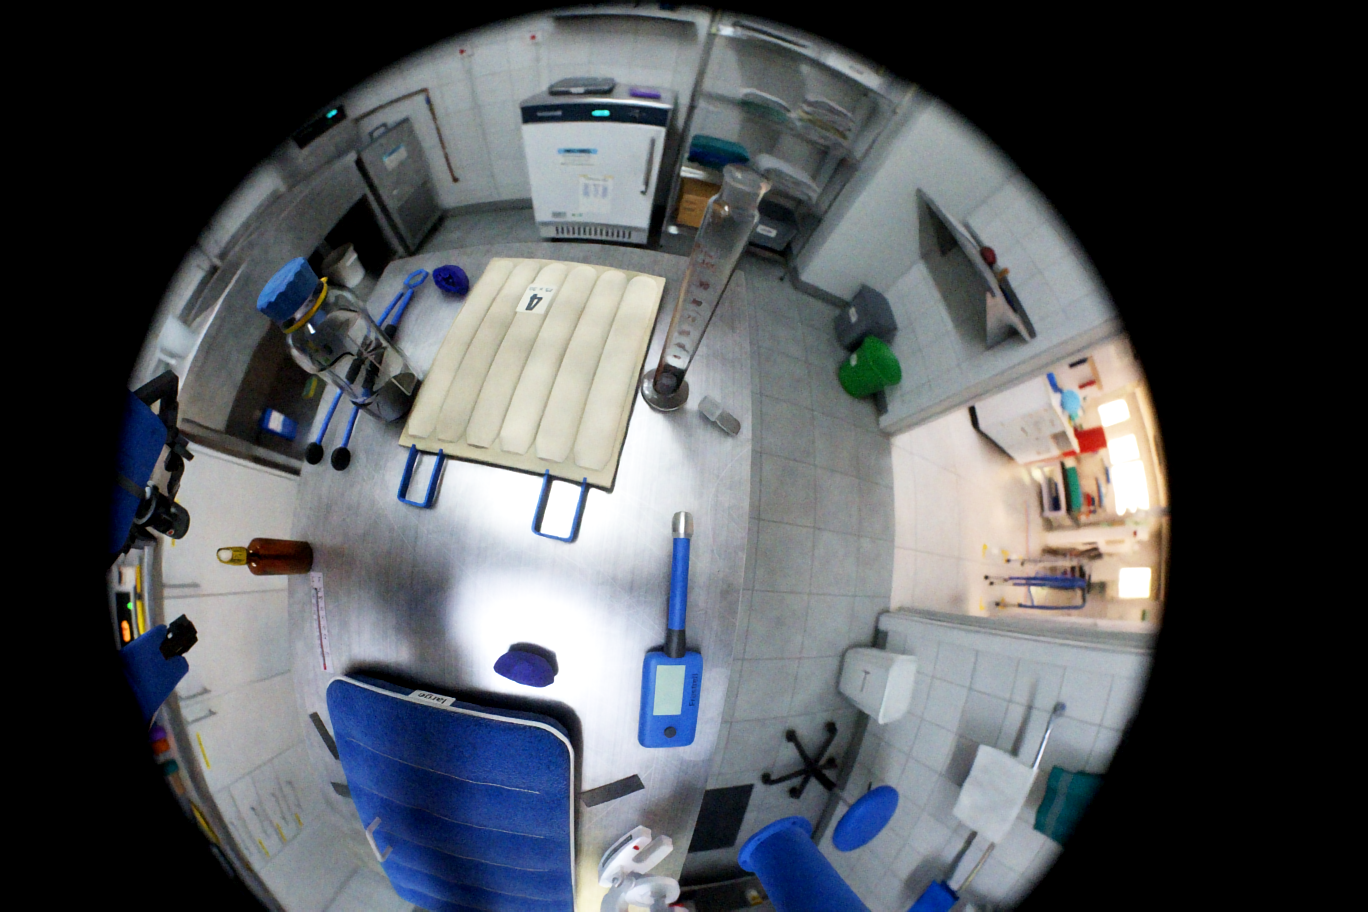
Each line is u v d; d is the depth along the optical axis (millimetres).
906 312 1038
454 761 224
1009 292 406
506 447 282
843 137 426
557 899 222
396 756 220
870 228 801
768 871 237
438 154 693
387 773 213
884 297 1106
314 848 500
